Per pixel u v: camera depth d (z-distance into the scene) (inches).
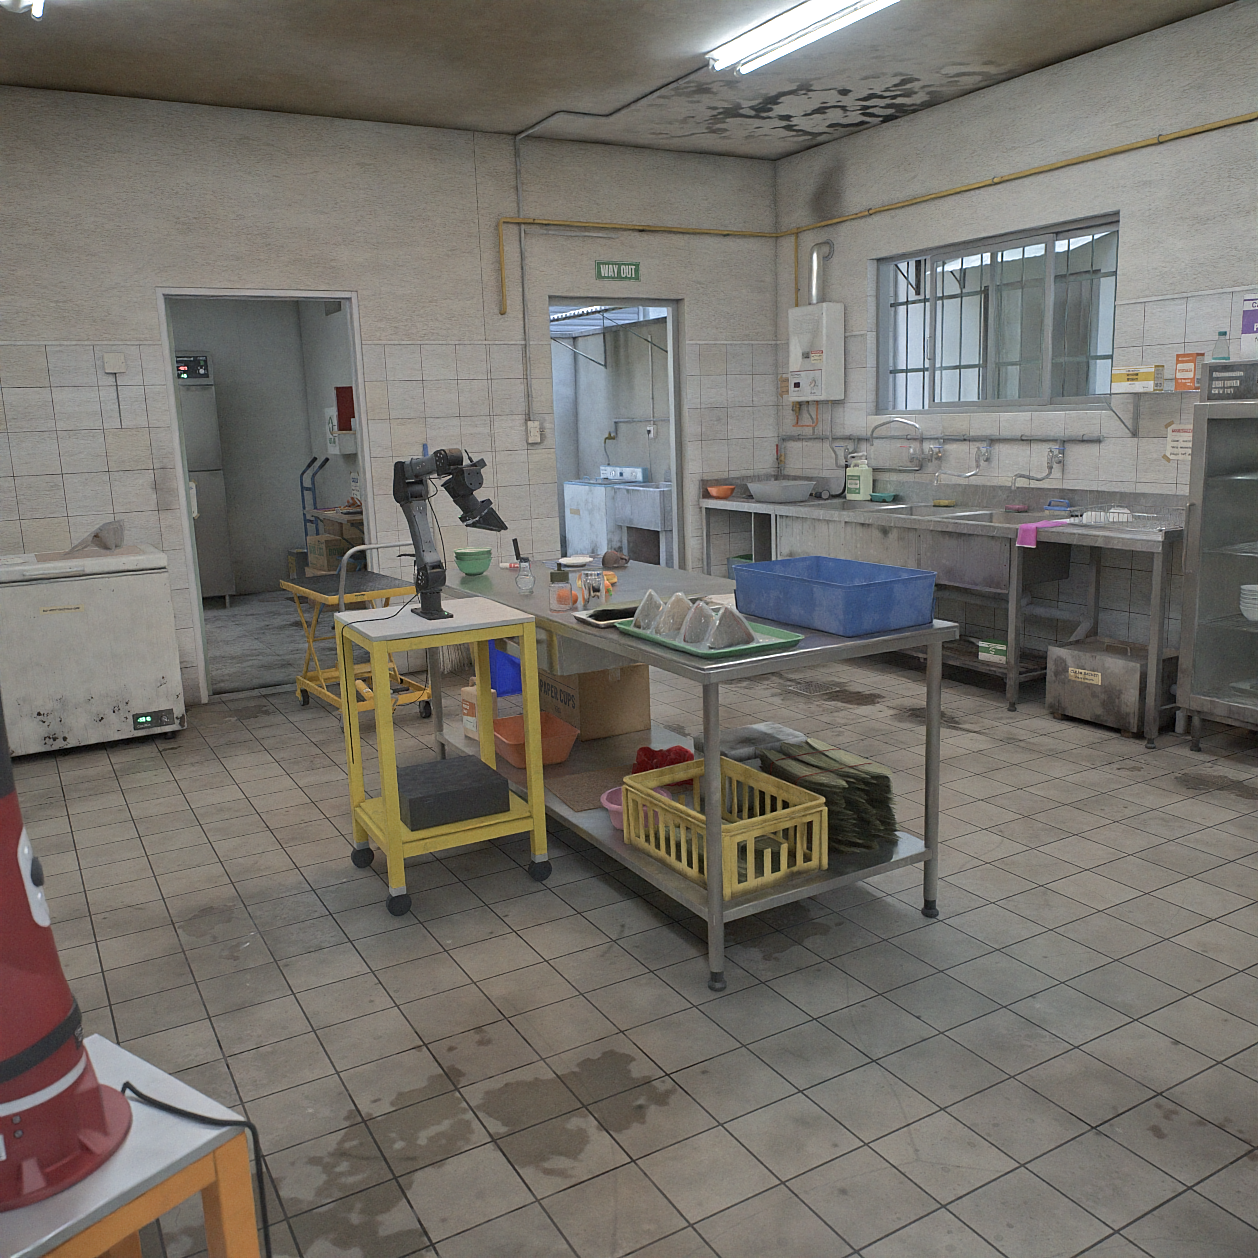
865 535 223.94
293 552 363.77
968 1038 96.88
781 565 127.12
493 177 237.64
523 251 242.46
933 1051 95.13
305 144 217.72
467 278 238.04
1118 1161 80.67
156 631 193.59
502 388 245.71
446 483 121.03
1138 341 193.86
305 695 217.77
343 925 122.91
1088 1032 97.14
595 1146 84.37
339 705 199.03
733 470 279.88
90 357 204.50
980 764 169.44
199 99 204.28
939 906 122.36
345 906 127.71
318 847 145.74
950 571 205.06
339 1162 83.59
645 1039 98.50
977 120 217.98
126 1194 43.48
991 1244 73.19
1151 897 122.71
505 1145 84.86
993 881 128.21
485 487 247.14
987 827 144.43
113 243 203.65
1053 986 104.92
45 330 200.28
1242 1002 101.03
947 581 205.95
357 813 135.14
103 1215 42.76
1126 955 110.23
